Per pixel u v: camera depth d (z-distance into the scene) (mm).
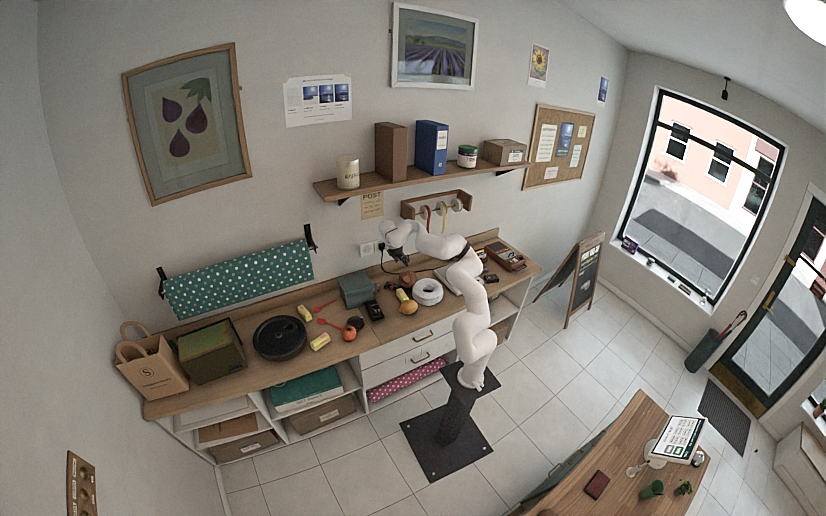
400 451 1698
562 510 682
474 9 1154
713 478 999
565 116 1906
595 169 2576
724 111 1298
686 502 524
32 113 376
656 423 878
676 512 511
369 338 1390
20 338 318
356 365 1534
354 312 1529
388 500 1415
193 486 1000
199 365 1030
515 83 1540
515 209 2181
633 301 2742
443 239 1122
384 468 1594
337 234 1517
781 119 759
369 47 1071
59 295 570
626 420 930
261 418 1452
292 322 1382
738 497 710
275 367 1217
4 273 291
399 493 1455
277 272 1258
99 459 474
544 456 1599
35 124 409
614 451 828
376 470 1581
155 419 909
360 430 1815
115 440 617
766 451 848
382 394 1879
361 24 993
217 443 1268
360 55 1076
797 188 792
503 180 1938
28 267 413
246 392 1112
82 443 431
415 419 1887
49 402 361
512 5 1216
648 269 2489
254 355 1259
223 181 1058
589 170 2516
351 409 1784
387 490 1470
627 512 601
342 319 1485
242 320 1434
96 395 625
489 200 1972
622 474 737
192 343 1053
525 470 1534
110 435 602
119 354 781
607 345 2369
